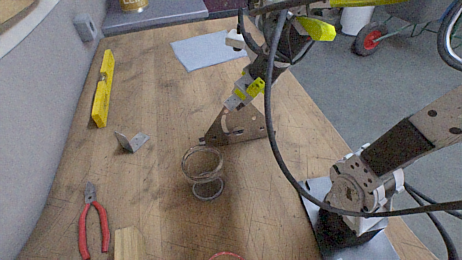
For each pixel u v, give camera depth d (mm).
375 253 404
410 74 2293
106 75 798
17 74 533
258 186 521
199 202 502
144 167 572
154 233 461
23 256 447
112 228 470
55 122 620
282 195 504
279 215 474
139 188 533
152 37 1074
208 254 430
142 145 622
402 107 1965
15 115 497
